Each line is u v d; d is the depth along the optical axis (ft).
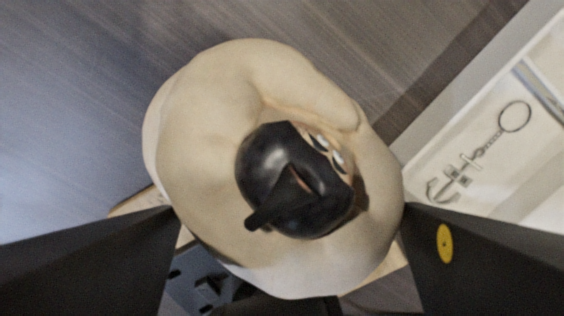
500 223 0.308
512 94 0.963
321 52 0.880
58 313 0.220
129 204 0.962
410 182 1.047
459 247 0.299
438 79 0.941
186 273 1.035
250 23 0.836
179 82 0.376
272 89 0.386
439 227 0.339
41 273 0.206
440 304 0.339
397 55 0.903
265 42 0.390
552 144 1.043
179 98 0.361
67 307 0.229
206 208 0.364
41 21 0.789
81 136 0.906
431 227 0.358
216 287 1.062
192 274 1.039
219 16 0.822
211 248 0.384
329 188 0.325
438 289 0.343
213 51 0.384
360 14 0.853
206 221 0.367
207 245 0.385
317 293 0.391
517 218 1.048
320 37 0.865
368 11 0.852
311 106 0.397
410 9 0.860
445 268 0.327
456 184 1.067
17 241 0.266
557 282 0.190
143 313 0.348
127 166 0.952
